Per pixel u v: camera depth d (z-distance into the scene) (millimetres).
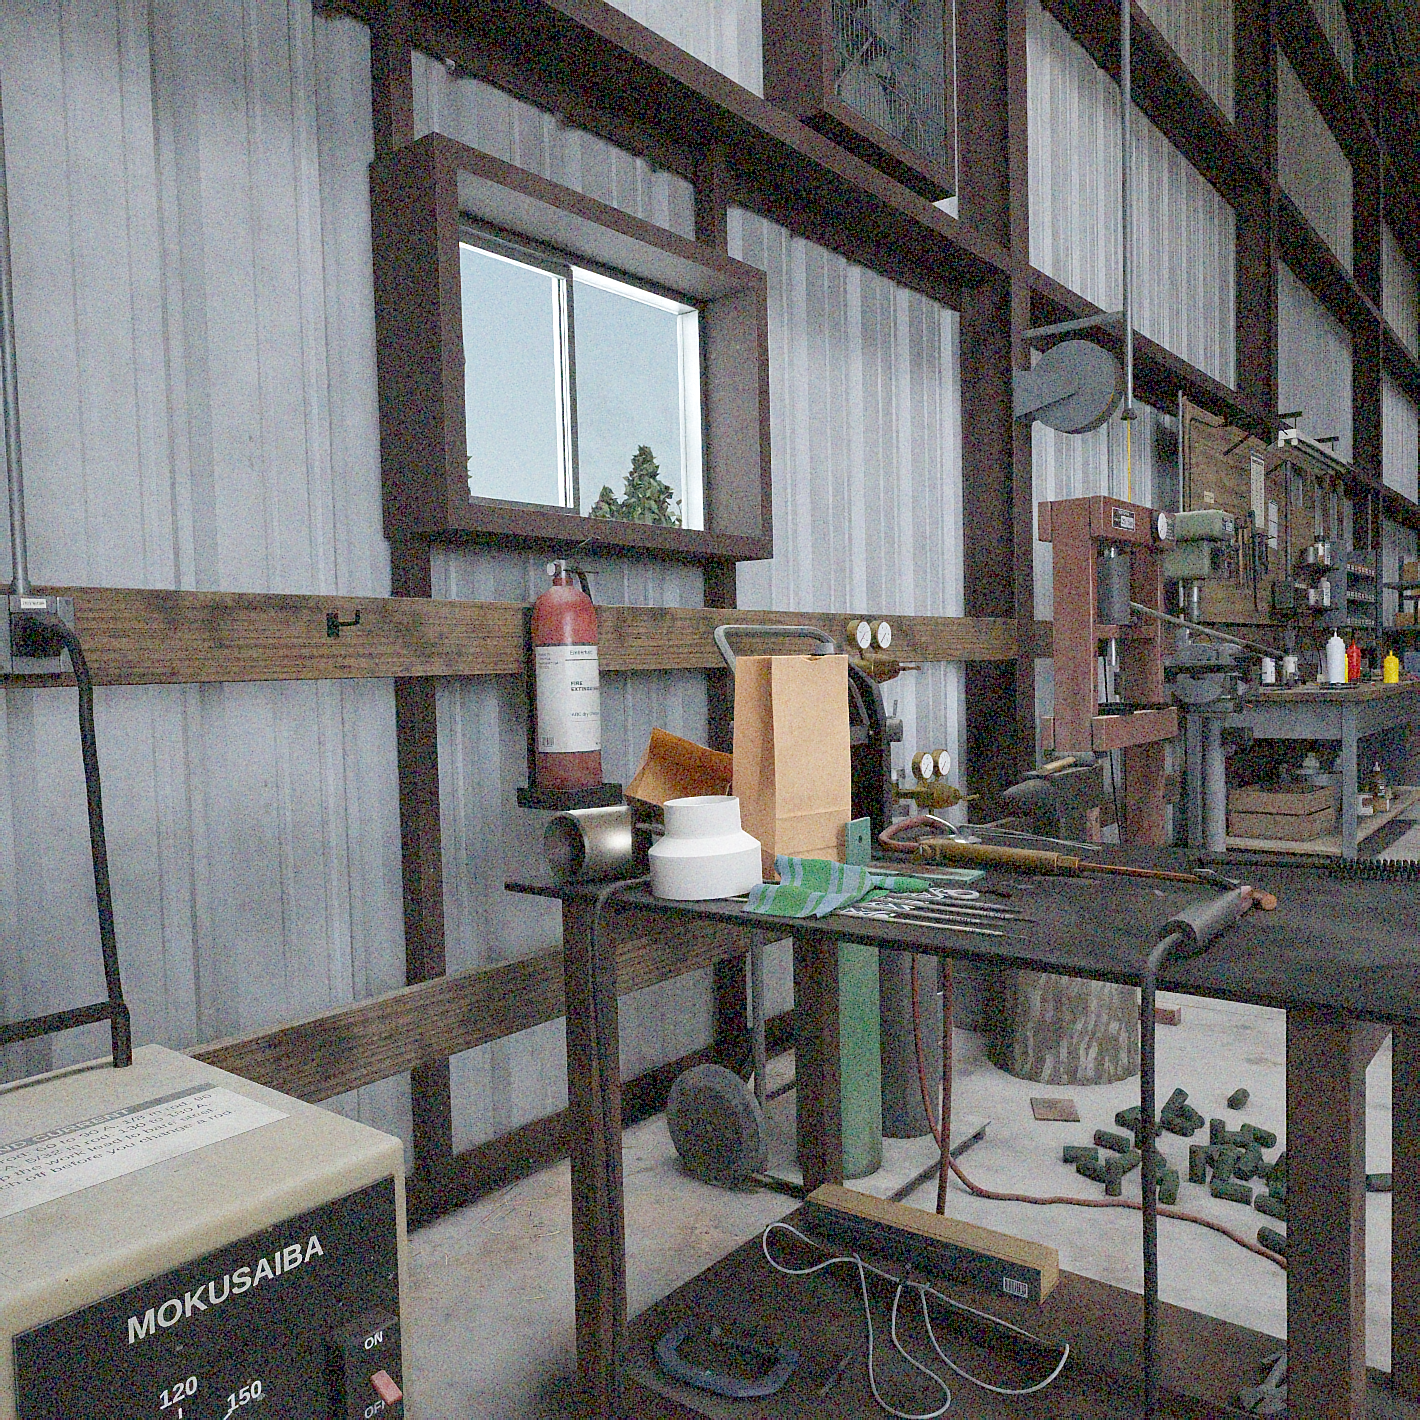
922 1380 1413
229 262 1985
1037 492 4658
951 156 3624
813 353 3388
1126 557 3702
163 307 1909
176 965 1927
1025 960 1022
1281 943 1047
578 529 2365
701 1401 1384
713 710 2984
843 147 3285
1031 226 4596
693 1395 1396
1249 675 4960
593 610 2220
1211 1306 1913
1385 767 7512
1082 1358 1396
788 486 3301
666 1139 2647
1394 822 7146
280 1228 1031
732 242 3114
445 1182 2358
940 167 3578
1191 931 1000
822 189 3219
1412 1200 1340
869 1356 1458
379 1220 1113
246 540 2014
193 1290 969
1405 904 1192
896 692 3796
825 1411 1359
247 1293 1007
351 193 2178
